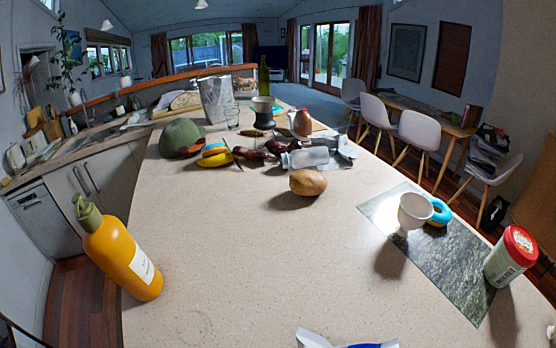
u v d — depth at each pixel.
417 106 2.074
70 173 0.810
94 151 0.851
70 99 0.988
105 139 0.909
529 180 0.973
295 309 0.290
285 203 0.509
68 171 0.796
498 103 1.301
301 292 0.316
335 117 3.765
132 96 1.317
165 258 0.354
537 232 0.824
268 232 0.431
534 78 0.809
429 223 0.420
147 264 0.269
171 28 5.112
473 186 1.812
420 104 2.189
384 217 0.460
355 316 0.273
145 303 0.264
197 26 5.512
